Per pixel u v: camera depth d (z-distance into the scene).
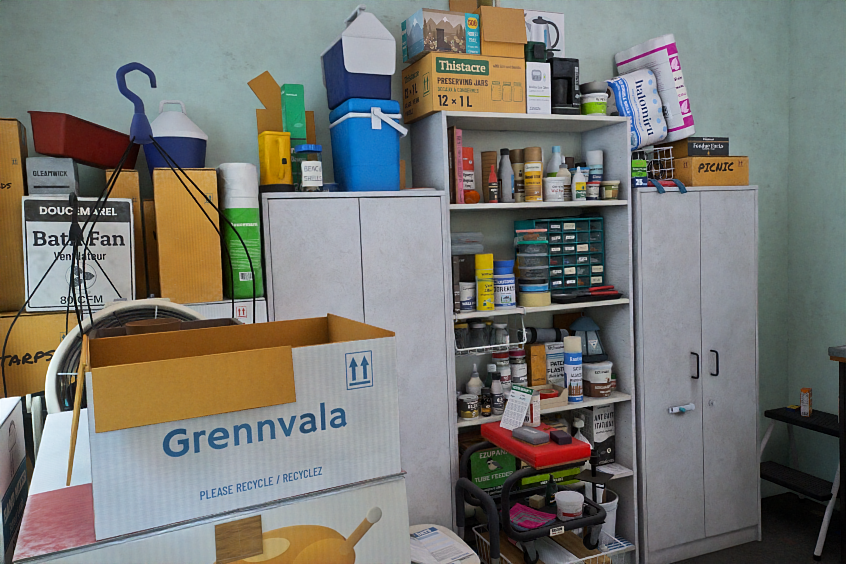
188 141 2.012
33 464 1.488
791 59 3.197
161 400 0.668
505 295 2.358
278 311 2.021
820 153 3.089
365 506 0.777
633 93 2.568
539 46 2.337
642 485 2.601
